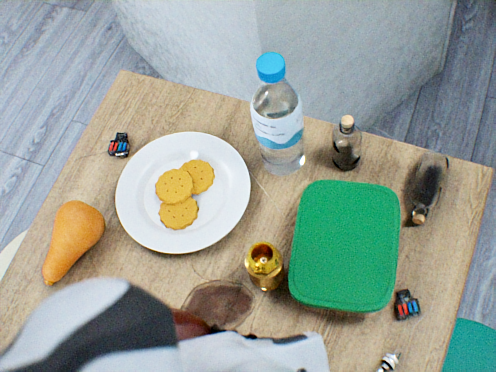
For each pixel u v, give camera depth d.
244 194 0.872
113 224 0.892
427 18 1.558
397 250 0.759
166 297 0.831
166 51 1.732
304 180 0.891
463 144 1.726
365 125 1.752
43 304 0.375
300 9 1.179
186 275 0.843
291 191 0.885
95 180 0.932
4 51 2.113
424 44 1.651
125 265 0.860
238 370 0.416
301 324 0.792
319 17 1.239
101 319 0.344
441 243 0.821
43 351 0.314
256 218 0.871
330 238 0.780
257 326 0.798
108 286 0.375
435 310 0.779
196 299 0.824
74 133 1.900
